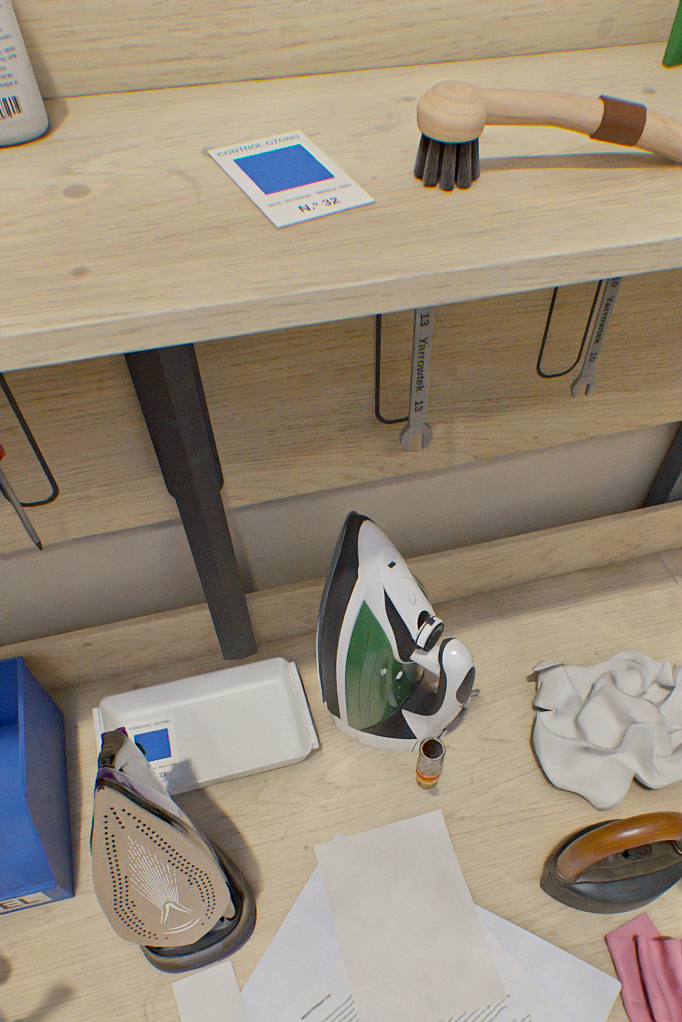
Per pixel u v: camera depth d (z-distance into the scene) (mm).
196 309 318
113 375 563
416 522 887
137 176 369
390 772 830
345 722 821
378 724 800
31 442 590
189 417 563
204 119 402
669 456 902
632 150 398
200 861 578
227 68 419
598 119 362
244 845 783
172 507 691
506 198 369
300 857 778
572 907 756
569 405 730
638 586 977
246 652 823
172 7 390
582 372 632
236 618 778
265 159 378
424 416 620
